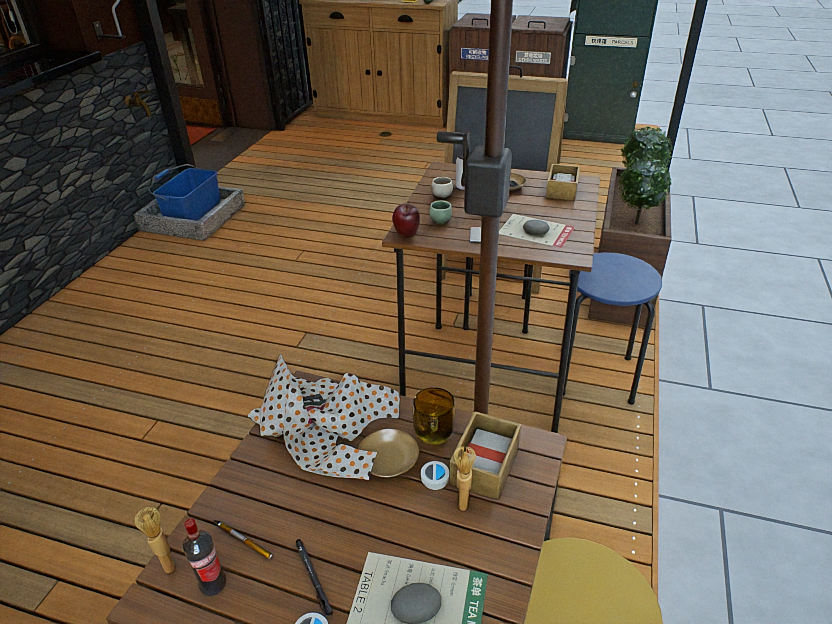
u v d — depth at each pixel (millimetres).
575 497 1947
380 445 1175
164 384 2394
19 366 2510
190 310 2777
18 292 2715
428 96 4348
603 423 2191
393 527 1044
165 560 966
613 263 2177
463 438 1117
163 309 2785
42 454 2128
